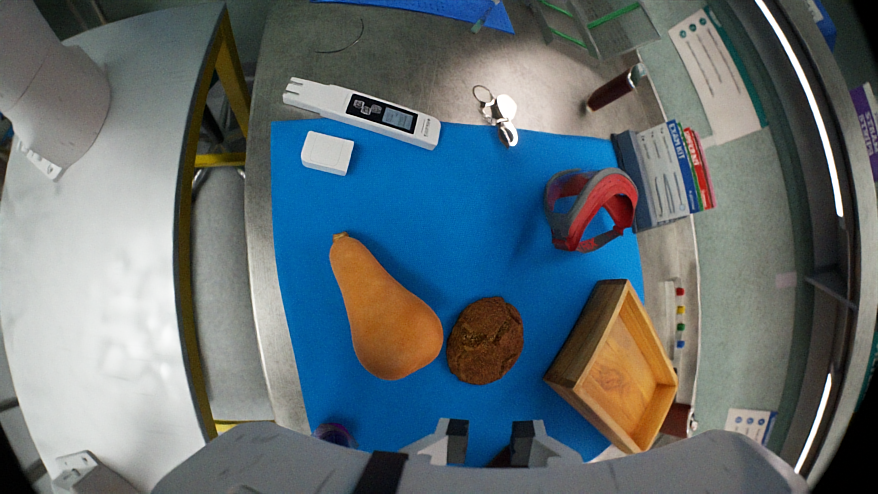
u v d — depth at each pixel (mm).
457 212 283
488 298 271
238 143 1027
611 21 413
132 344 190
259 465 61
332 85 251
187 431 190
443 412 237
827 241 145
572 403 268
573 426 284
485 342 257
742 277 341
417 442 97
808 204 191
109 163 212
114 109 220
